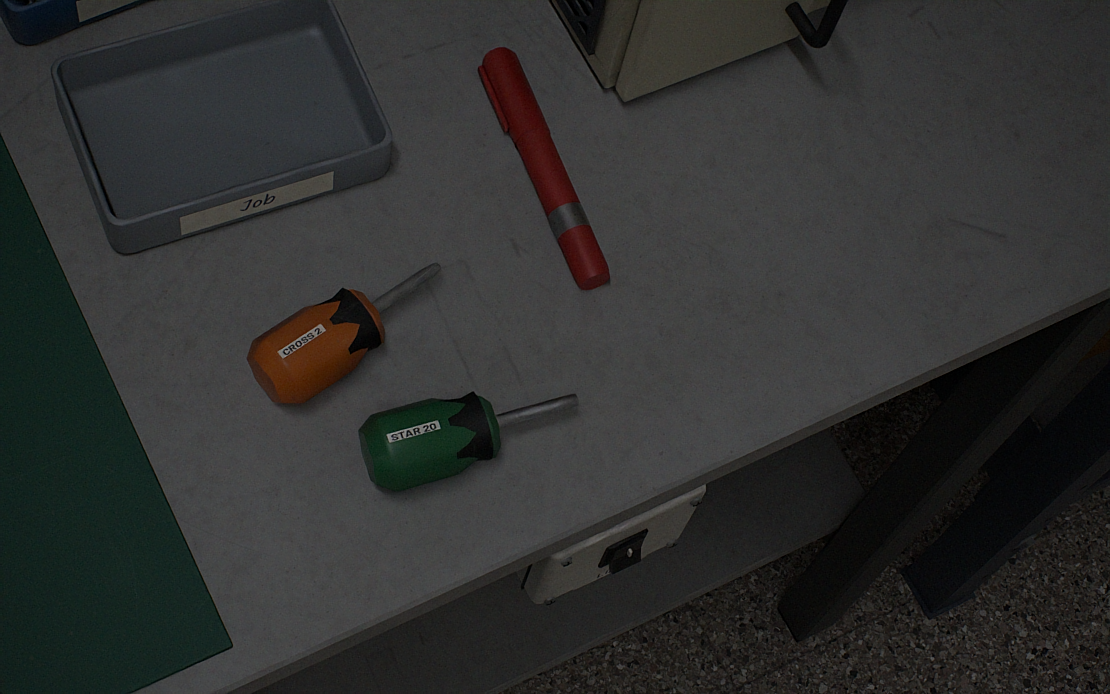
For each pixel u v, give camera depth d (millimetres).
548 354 804
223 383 778
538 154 830
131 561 736
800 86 885
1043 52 914
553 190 823
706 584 1436
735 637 1651
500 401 792
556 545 775
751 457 808
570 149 852
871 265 846
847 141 875
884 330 832
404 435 746
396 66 859
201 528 749
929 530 1723
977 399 1199
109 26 848
